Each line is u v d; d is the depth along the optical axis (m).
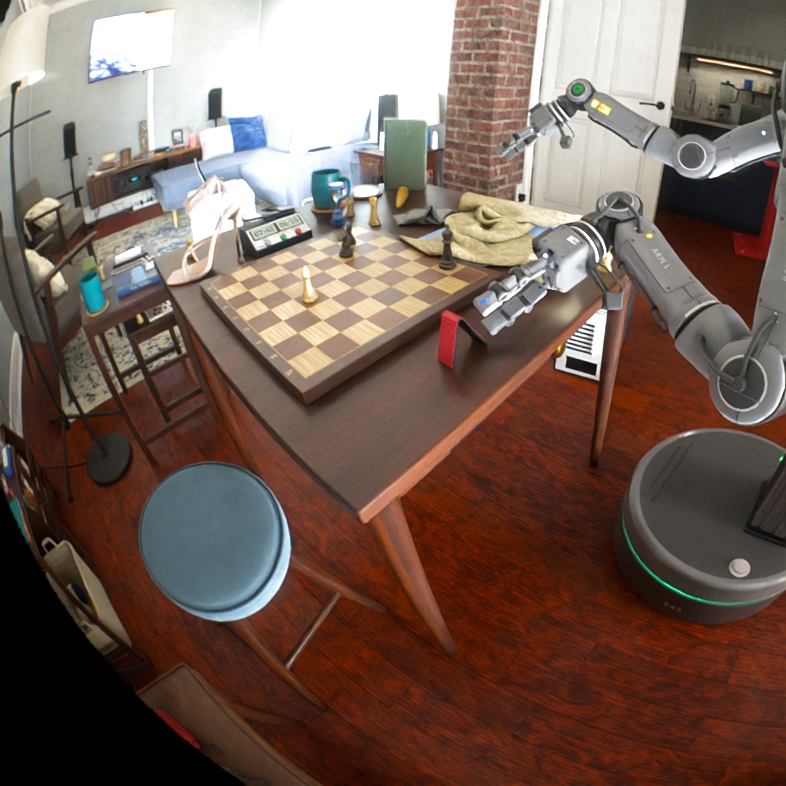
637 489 0.915
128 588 0.318
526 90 2.708
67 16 1.038
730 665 0.647
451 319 0.504
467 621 0.730
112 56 1.831
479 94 2.483
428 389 0.472
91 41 1.467
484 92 2.462
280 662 0.363
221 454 0.944
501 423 1.404
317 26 3.091
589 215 0.612
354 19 2.861
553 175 3.005
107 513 0.474
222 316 0.494
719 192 3.733
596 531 1.044
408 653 0.608
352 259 0.706
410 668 0.571
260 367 0.434
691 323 0.488
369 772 0.253
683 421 1.508
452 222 0.891
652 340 2.004
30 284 0.376
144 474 0.705
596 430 1.204
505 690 0.572
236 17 3.243
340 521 0.904
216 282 0.550
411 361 0.514
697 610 0.723
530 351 0.573
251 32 3.521
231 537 0.409
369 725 0.388
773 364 0.398
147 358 1.060
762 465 0.996
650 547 0.772
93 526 0.382
